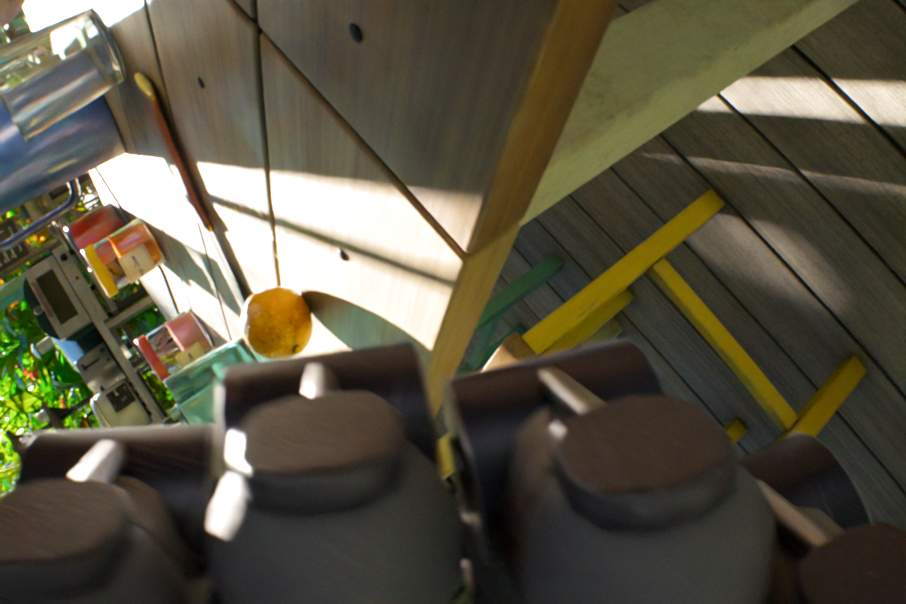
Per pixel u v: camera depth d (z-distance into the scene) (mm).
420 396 50
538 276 1544
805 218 989
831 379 1029
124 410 3144
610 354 50
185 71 391
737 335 1246
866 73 788
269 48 280
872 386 1042
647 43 413
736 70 467
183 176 513
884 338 977
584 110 381
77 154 670
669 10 431
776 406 988
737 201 1081
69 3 571
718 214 1129
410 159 239
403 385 51
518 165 208
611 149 412
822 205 952
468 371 1805
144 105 529
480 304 308
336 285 380
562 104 194
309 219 356
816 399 1003
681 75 406
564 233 1508
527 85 172
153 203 756
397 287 312
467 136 204
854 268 961
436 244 258
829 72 830
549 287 1674
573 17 157
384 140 246
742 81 949
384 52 213
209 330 945
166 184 627
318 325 456
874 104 802
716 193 1110
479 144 201
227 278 596
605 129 379
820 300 1053
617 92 391
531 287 1531
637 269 1023
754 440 1360
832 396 1003
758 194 1039
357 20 215
